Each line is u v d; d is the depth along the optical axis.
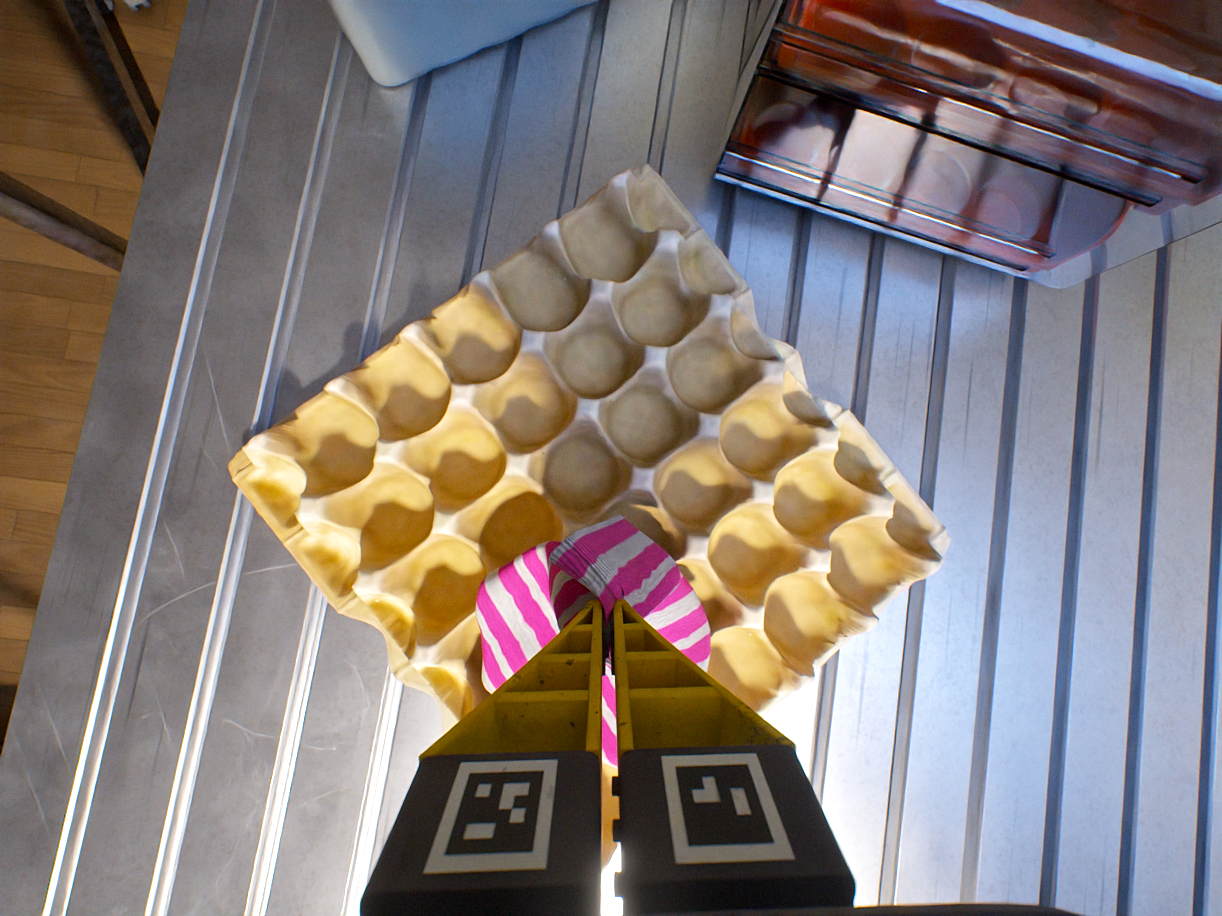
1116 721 0.286
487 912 0.066
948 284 0.303
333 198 0.276
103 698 0.252
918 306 0.297
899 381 0.292
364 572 0.224
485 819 0.073
